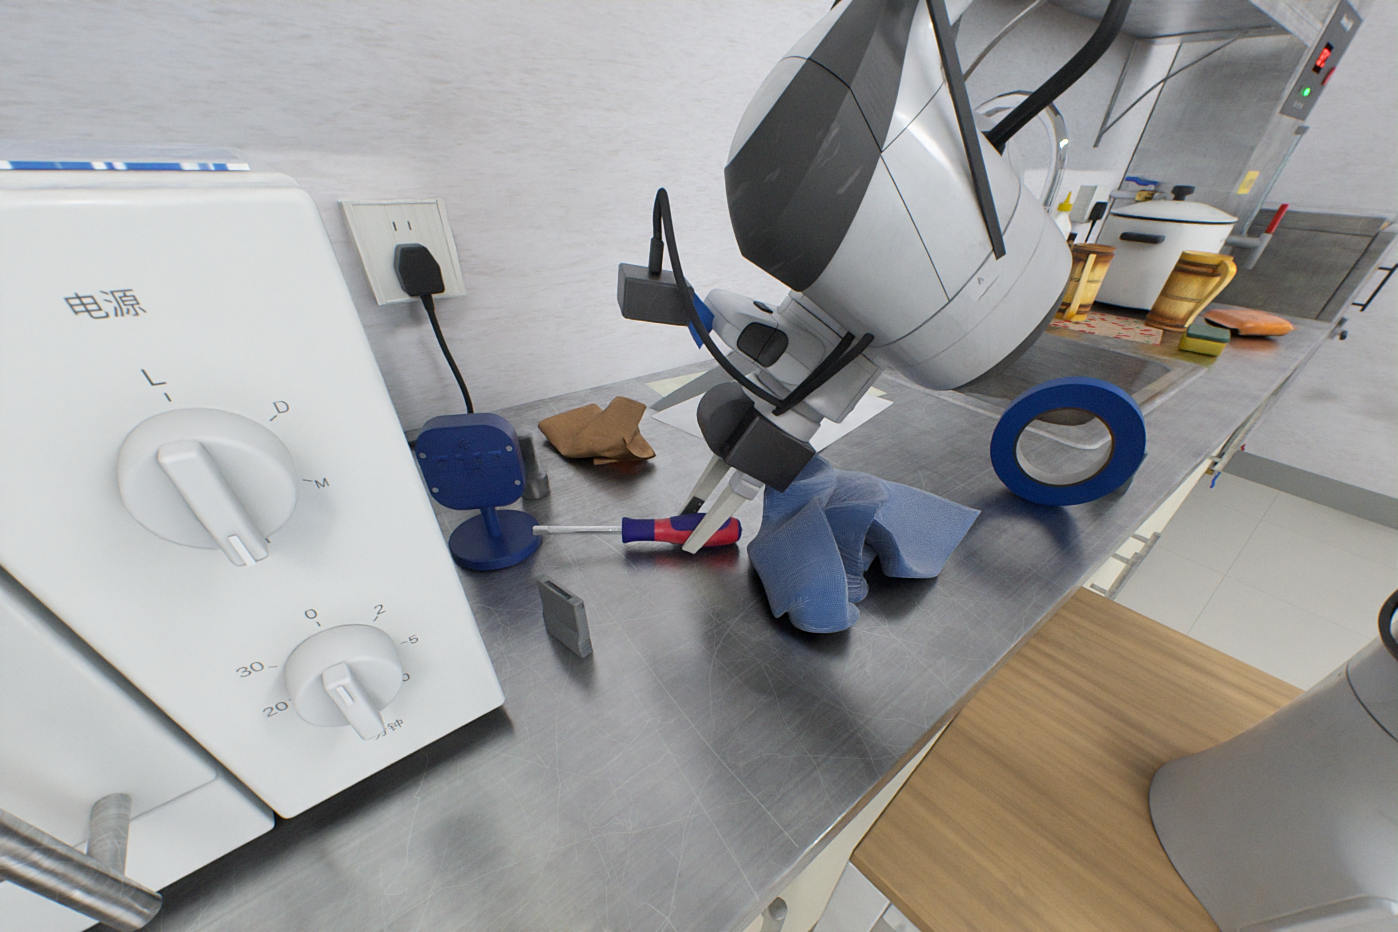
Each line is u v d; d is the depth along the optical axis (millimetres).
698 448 596
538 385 683
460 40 472
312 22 413
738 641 365
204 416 150
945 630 380
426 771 283
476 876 244
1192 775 320
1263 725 292
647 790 279
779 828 266
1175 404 755
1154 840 320
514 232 577
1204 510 2223
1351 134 1889
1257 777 278
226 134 413
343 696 194
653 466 560
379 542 208
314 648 204
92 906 165
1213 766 309
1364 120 1858
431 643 248
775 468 383
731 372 308
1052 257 230
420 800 271
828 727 313
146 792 199
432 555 225
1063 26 991
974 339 241
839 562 371
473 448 377
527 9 490
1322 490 2275
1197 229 1076
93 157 164
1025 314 234
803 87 190
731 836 262
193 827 218
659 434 622
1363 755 233
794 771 290
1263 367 909
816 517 391
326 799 270
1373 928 233
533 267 607
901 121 193
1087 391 454
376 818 263
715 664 348
